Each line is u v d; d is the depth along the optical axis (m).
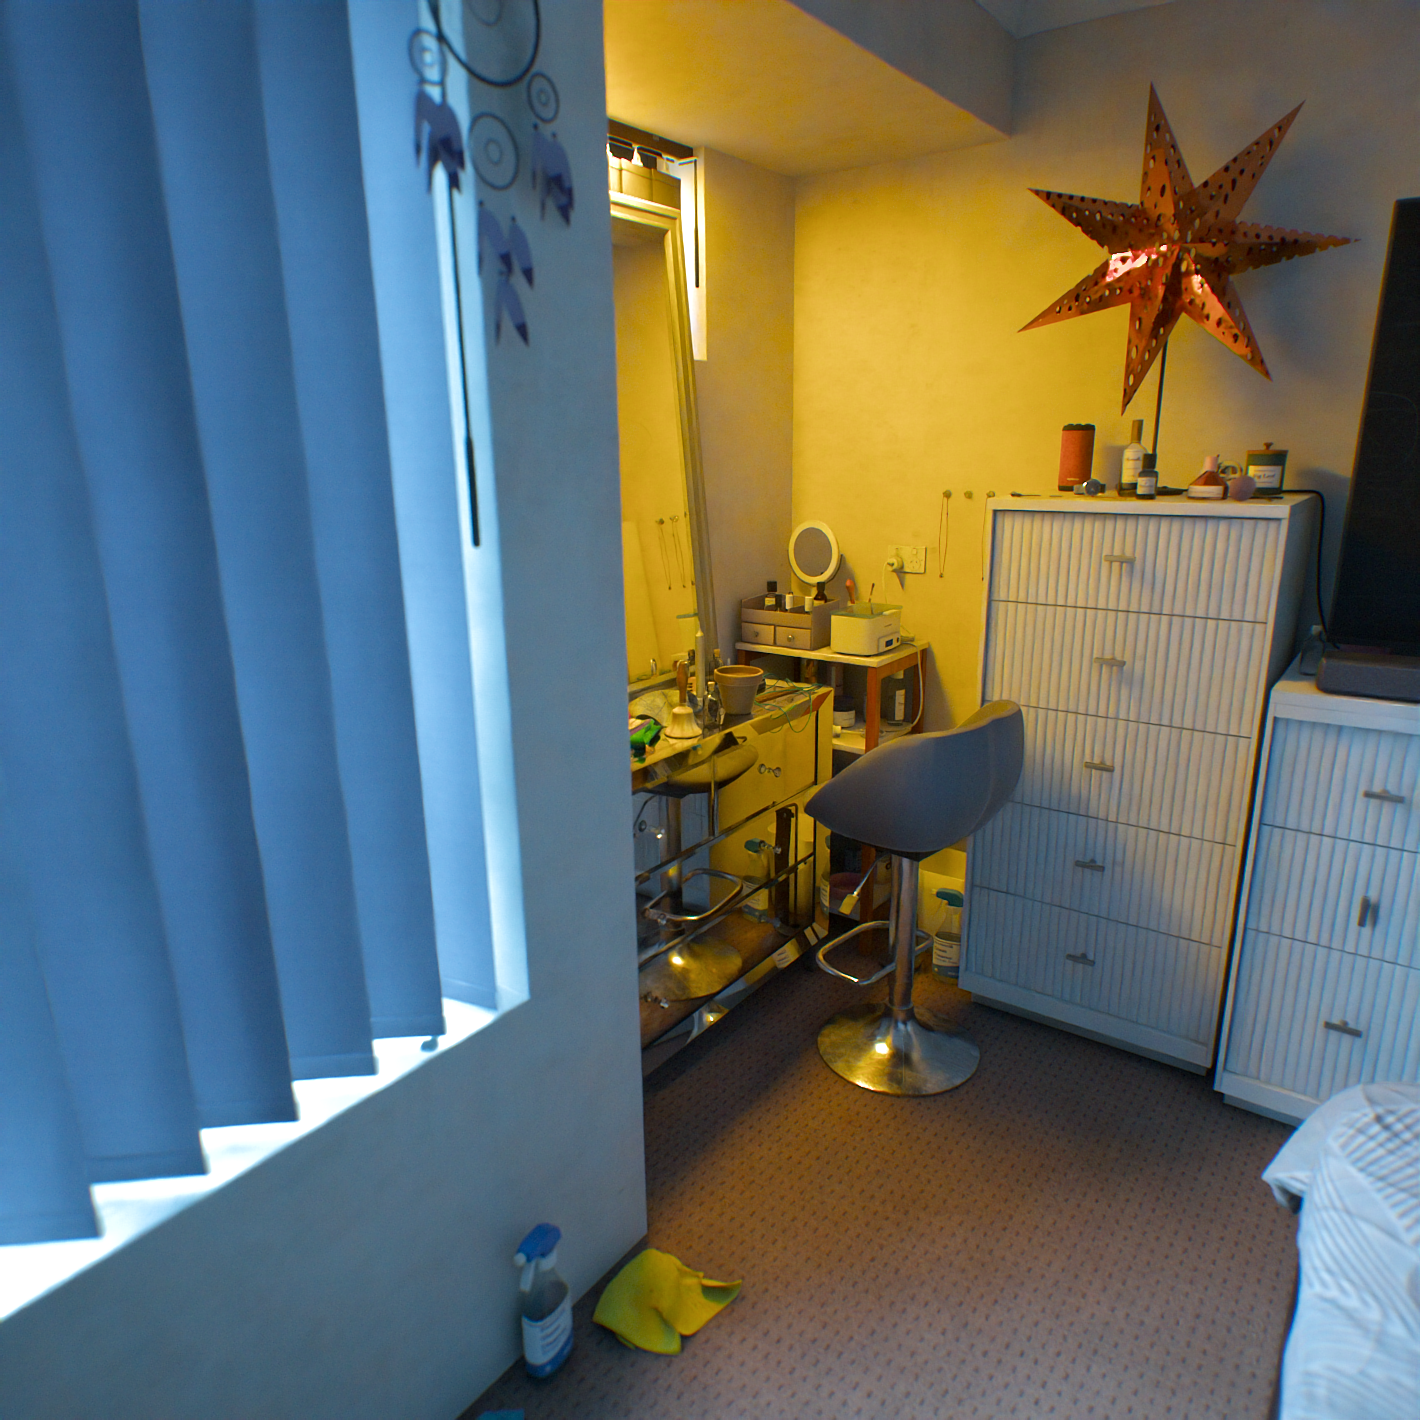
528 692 1.437
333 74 1.093
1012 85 2.450
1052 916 2.424
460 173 1.241
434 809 1.427
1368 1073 2.014
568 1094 1.648
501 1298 1.589
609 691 1.579
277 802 1.216
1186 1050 2.291
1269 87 2.160
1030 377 2.586
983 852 2.494
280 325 1.077
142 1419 1.123
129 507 1.031
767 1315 1.720
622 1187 1.813
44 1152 1.030
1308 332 2.217
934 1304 1.737
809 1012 2.621
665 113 2.250
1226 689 2.082
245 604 1.150
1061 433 2.573
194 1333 1.159
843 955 2.905
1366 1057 2.010
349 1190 1.311
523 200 1.297
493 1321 1.582
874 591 2.987
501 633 1.388
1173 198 2.112
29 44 0.917
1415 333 1.877
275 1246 1.231
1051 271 2.500
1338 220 2.142
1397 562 1.973
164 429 1.015
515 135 1.270
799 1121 2.205
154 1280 1.110
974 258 2.602
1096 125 2.369
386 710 1.286
